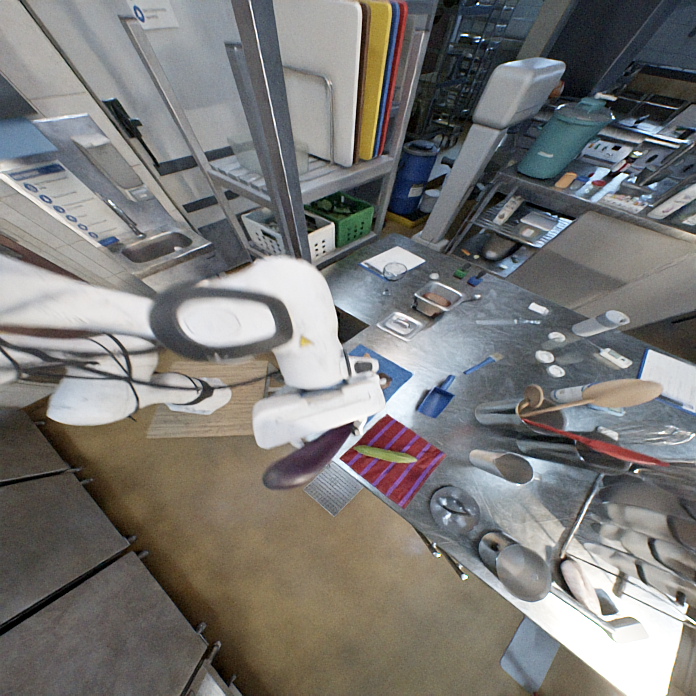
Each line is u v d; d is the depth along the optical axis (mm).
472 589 1086
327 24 481
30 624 653
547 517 513
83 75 883
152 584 935
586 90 2313
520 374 746
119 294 204
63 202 805
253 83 366
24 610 671
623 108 2063
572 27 2098
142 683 691
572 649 415
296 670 941
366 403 283
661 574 380
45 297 169
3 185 706
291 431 239
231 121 1273
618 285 1486
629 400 389
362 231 1058
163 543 1121
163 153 1195
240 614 1013
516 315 873
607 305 1620
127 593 858
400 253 1020
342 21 464
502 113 1248
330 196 1069
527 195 2584
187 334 144
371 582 1083
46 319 175
